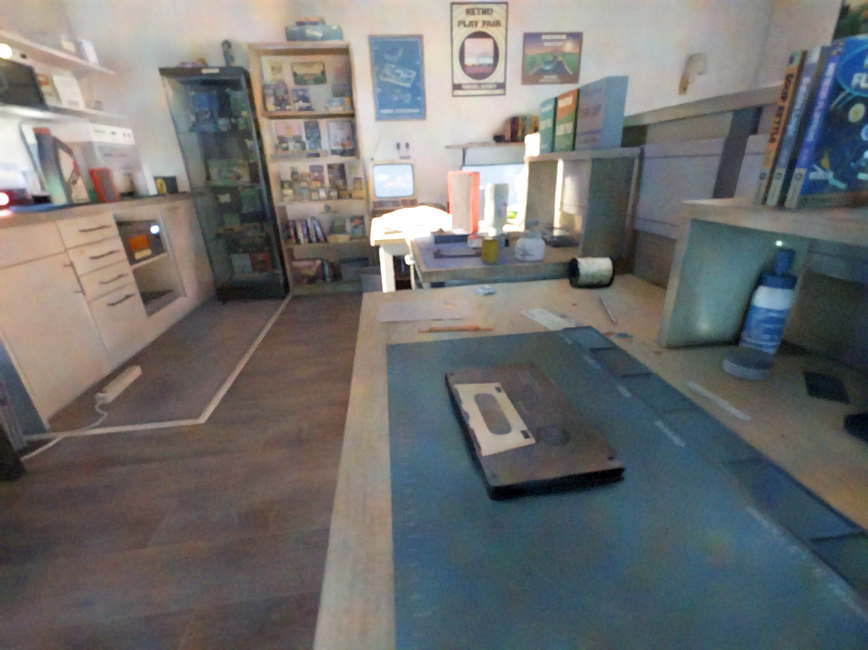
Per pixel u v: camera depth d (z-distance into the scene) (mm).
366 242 3272
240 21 2875
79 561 1102
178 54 2906
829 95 323
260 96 2874
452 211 1222
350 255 3574
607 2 3097
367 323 633
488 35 3086
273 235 3091
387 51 3048
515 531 263
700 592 221
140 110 3007
